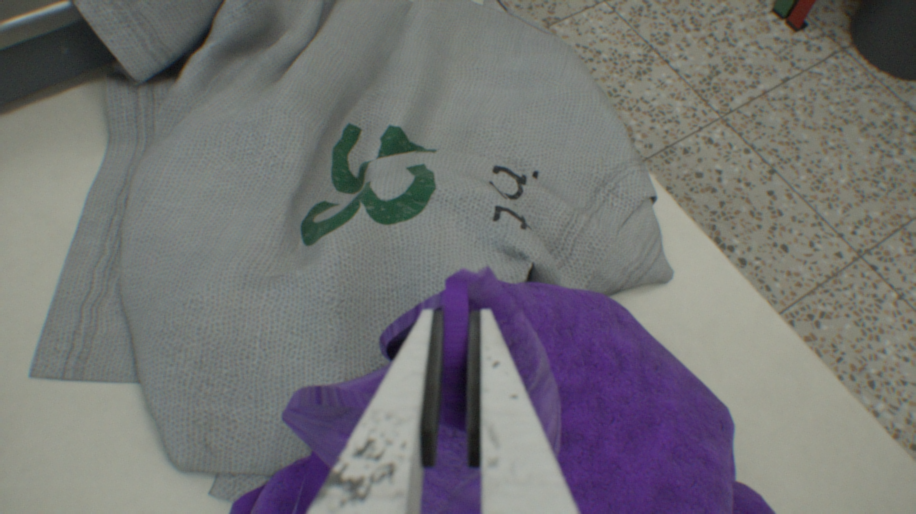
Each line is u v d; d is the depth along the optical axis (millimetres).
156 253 334
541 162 397
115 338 334
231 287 315
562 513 80
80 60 387
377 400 102
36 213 364
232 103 373
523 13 1725
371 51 415
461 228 337
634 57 1689
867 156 1610
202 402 309
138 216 341
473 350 118
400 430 95
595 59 1676
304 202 359
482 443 92
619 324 321
